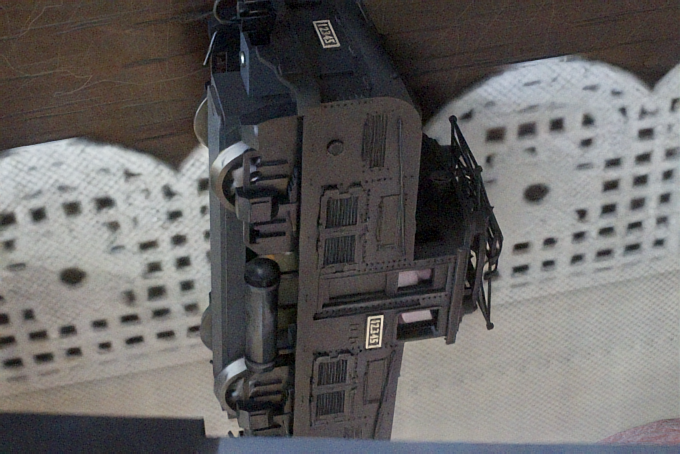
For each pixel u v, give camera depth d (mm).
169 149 263
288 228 234
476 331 311
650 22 267
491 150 278
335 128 220
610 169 289
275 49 221
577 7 261
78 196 264
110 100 253
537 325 313
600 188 290
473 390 323
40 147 255
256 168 224
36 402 297
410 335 256
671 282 313
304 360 250
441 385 320
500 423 333
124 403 303
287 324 263
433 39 259
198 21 246
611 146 283
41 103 251
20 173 258
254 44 226
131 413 305
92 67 248
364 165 226
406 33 257
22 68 245
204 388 305
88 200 265
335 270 240
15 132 254
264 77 228
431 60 262
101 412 303
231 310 256
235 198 229
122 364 295
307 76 216
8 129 253
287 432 265
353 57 226
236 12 239
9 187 260
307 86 215
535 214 291
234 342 261
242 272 251
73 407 301
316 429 266
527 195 289
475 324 309
